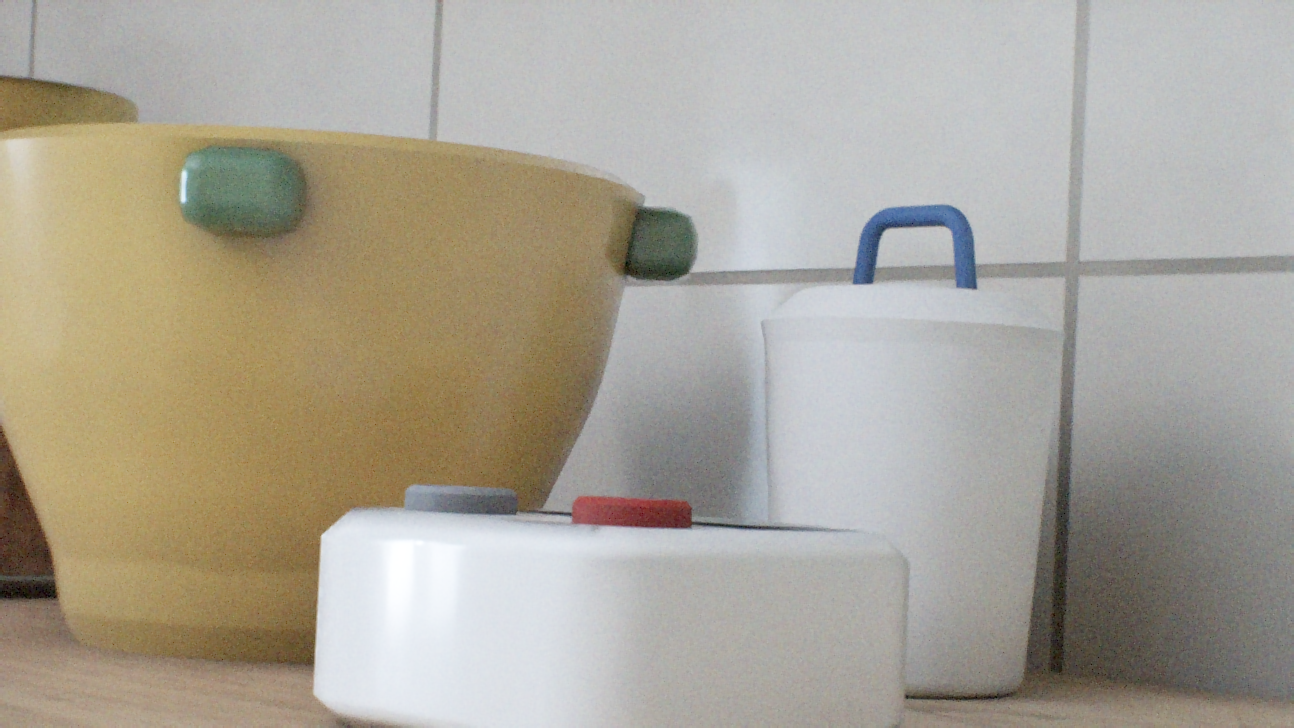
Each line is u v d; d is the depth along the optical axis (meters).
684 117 0.560
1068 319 0.481
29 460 0.430
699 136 0.557
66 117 0.552
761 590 0.310
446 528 0.317
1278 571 0.445
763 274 0.540
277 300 0.399
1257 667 0.447
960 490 0.406
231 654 0.419
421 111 0.628
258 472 0.408
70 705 0.342
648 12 0.571
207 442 0.406
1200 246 0.461
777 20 0.541
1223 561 0.454
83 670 0.391
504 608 0.305
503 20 0.607
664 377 0.560
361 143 0.398
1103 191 0.477
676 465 0.556
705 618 0.303
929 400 0.405
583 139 0.584
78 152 0.403
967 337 0.405
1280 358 0.447
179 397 0.404
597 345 0.443
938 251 0.506
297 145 0.396
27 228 0.412
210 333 0.400
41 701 0.345
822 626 0.319
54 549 0.439
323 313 0.401
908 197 0.512
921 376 0.405
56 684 0.368
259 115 0.679
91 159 0.402
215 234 0.394
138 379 0.405
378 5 0.643
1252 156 0.454
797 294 0.426
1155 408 0.466
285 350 0.401
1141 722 0.386
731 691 0.307
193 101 0.702
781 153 0.538
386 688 0.320
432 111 0.625
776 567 0.312
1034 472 0.417
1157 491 0.465
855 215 0.522
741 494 0.541
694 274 0.555
